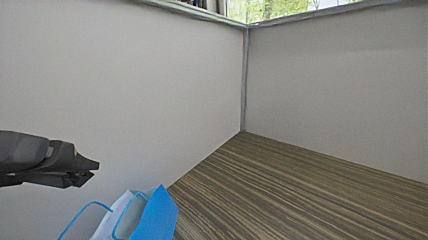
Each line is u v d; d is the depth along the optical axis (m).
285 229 0.392
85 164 0.162
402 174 0.533
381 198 0.462
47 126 0.236
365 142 0.550
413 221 0.396
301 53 0.519
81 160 0.153
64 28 0.215
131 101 0.328
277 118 0.729
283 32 0.518
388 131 0.490
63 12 0.209
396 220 0.401
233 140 0.829
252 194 0.497
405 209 0.427
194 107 0.505
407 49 0.376
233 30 0.532
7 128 0.205
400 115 0.451
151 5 0.295
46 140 0.104
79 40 0.231
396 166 0.531
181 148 0.525
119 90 0.301
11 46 0.185
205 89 0.519
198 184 0.547
